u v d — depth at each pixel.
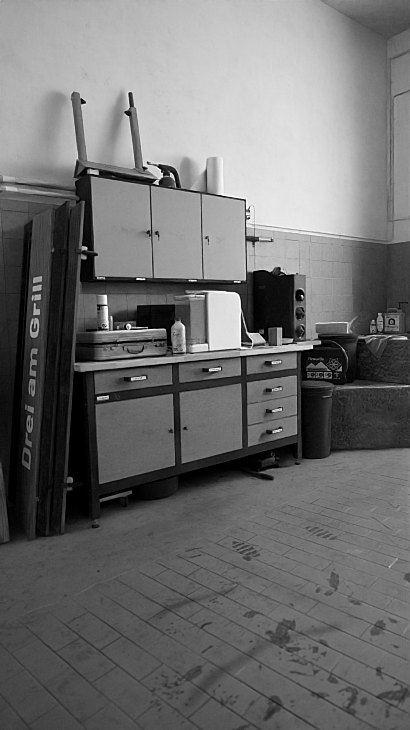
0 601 1.830
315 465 3.366
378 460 3.436
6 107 2.627
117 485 2.515
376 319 4.865
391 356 3.868
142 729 1.243
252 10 3.655
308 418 3.475
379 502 2.685
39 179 2.760
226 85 3.544
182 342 2.702
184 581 1.942
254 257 3.800
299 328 3.545
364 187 4.634
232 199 3.382
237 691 1.362
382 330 4.719
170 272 3.103
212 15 3.431
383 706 1.292
